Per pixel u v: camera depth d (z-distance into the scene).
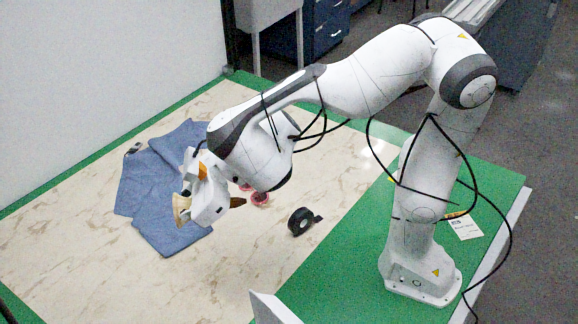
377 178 1.625
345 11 3.650
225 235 1.446
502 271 2.180
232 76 2.155
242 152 0.870
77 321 1.236
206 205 0.974
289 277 1.327
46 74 1.498
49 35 1.460
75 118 1.642
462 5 2.161
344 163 1.686
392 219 1.217
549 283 2.127
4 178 1.515
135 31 1.707
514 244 2.297
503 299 2.070
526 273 2.169
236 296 1.283
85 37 1.559
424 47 0.810
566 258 2.228
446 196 1.037
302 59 3.459
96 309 1.262
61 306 1.271
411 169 1.051
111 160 1.724
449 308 1.244
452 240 1.415
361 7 4.434
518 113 3.111
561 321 1.986
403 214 1.068
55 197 1.586
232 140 0.856
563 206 2.478
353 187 1.593
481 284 1.301
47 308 1.267
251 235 1.444
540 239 2.316
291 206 1.532
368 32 4.041
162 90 1.917
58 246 1.427
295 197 1.563
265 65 3.653
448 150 1.001
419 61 0.812
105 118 1.743
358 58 0.831
